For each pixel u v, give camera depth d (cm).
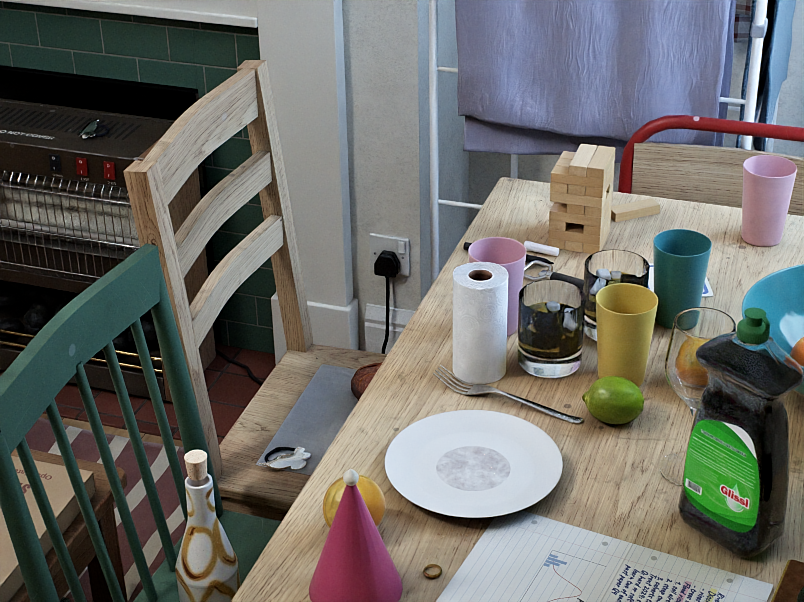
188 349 201.8
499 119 244.6
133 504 280.2
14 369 161.9
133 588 259.1
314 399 230.3
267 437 221.9
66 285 301.0
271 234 228.2
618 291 178.7
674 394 177.9
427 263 307.1
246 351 326.3
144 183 189.2
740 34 285.4
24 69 310.7
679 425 172.4
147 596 190.6
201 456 170.3
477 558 152.4
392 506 160.3
